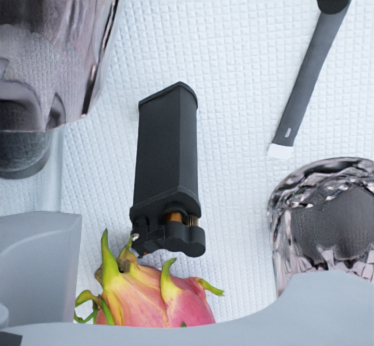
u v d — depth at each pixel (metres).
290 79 0.360
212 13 0.336
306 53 0.346
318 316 0.137
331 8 0.223
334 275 0.174
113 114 0.375
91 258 0.450
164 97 0.359
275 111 0.374
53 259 0.169
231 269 0.457
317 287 0.158
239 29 0.341
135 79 0.360
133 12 0.335
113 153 0.393
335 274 0.176
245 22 0.339
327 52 0.343
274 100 0.369
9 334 0.115
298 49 0.349
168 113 0.348
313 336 0.128
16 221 0.174
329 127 0.381
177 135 0.331
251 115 0.375
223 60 0.353
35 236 0.160
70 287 0.189
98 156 0.394
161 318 0.396
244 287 0.469
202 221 0.428
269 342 0.123
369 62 0.354
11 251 0.149
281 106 0.372
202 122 0.378
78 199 0.416
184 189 0.304
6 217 0.178
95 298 0.405
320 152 0.392
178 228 0.296
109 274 0.397
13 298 0.155
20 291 0.158
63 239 0.171
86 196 0.414
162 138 0.336
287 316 0.134
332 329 0.133
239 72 0.358
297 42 0.346
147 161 0.331
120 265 0.412
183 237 0.294
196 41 0.346
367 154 0.393
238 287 0.469
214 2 0.332
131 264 0.405
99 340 0.117
